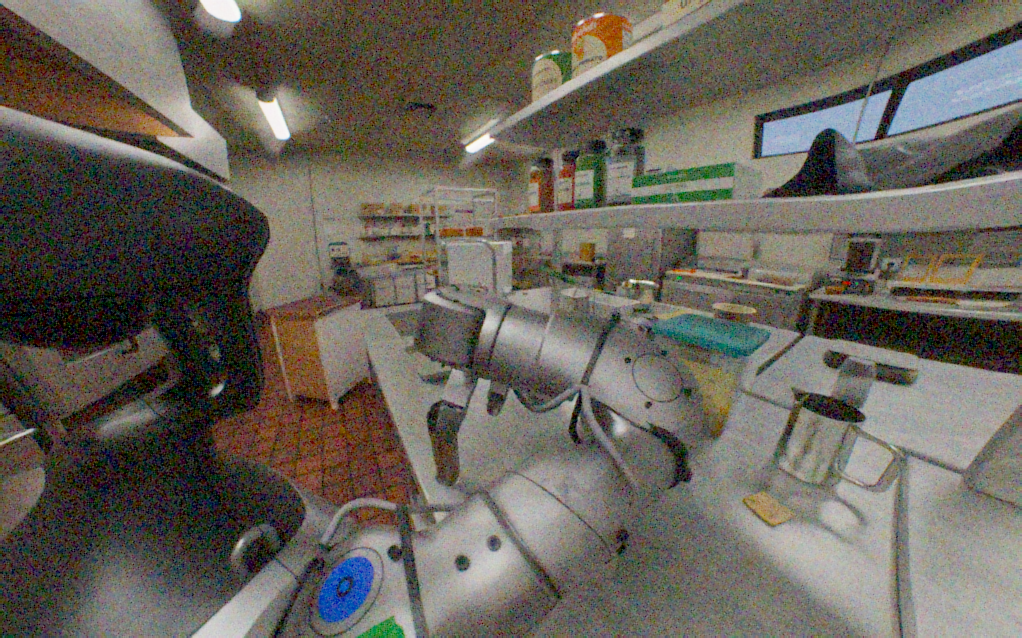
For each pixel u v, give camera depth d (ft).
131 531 0.332
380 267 11.949
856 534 1.009
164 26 4.451
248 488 0.470
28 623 0.289
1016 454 1.135
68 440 0.359
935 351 5.884
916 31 5.685
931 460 1.376
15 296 0.225
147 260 0.290
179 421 0.393
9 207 0.223
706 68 1.555
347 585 0.338
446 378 2.592
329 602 0.321
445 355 0.652
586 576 0.377
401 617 0.296
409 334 5.122
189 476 0.392
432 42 6.573
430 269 11.304
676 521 1.168
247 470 0.518
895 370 2.129
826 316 7.343
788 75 1.524
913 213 0.765
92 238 0.252
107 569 0.312
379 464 5.370
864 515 1.080
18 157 0.235
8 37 4.040
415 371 2.730
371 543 0.396
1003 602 0.871
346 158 16.066
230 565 0.336
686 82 1.749
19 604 0.295
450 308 0.638
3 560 0.315
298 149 14.045
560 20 5.814
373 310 5.063
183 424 0.387
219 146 8.269
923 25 5.636
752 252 8.881
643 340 0.605
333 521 0.450
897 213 0.788
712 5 1.146
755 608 0.810
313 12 5.126
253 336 0.447
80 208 0.249
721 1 1.115
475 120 12.040
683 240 10.332
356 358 7.940
